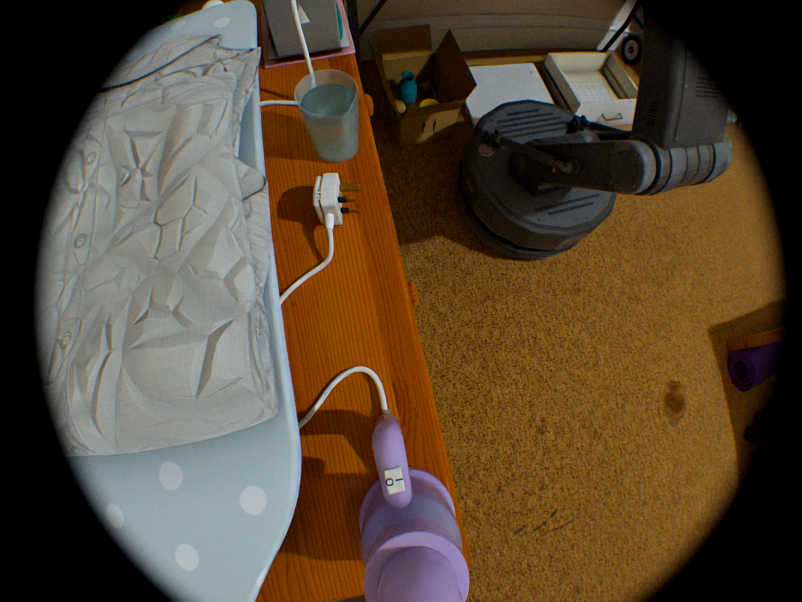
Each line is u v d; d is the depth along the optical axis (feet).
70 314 0.681
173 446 0.720
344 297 1.194
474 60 4.639
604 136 2.911
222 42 1.023
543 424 3.482
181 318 0.653
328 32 1.310
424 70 4.226
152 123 0.847
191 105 0.818
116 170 0.812
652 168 1.762
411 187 4.064
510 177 3.231
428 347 3.605
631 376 3.665
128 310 0.664
